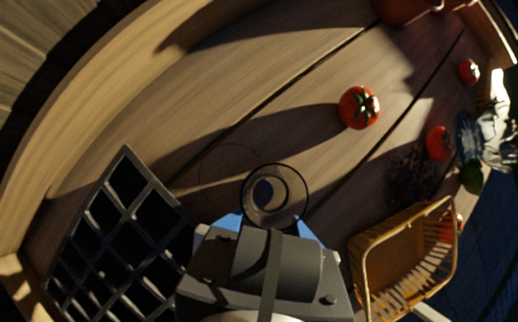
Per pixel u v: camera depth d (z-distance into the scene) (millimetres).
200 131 280
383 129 295
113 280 225
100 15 200
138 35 183
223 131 283
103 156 270
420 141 299
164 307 217
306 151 286
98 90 201
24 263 227
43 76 191
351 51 299
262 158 283
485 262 1234
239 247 90
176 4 182
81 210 216
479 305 1215
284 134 286
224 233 123
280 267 86
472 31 331
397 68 304
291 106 288
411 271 288
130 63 211
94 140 270
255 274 84
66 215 260
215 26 270
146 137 275
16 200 171
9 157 208
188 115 280
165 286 238
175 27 216
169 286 244
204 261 98
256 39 291
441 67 315
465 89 317
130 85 245
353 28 302
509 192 1300
